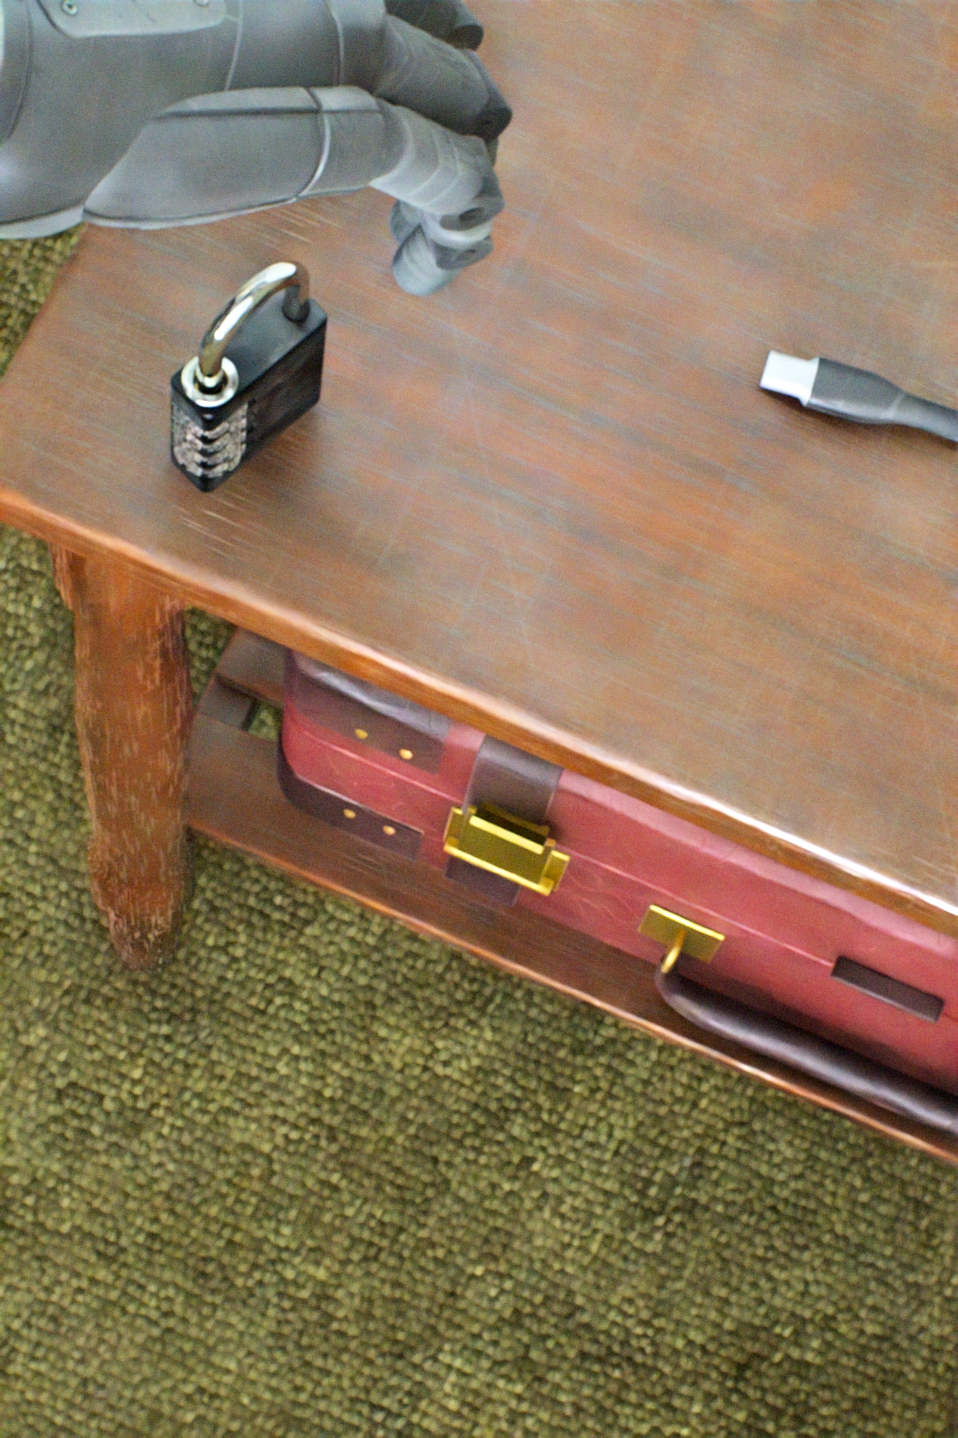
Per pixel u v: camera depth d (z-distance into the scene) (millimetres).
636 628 788
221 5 562
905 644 792
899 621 794
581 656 784
